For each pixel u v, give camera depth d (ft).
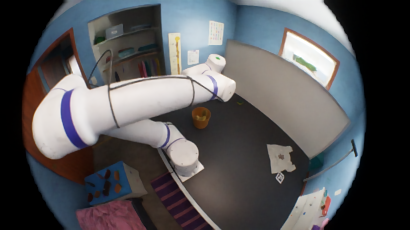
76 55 1.434
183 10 2.941
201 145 2.768
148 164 4.369
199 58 5.549
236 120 3.446
